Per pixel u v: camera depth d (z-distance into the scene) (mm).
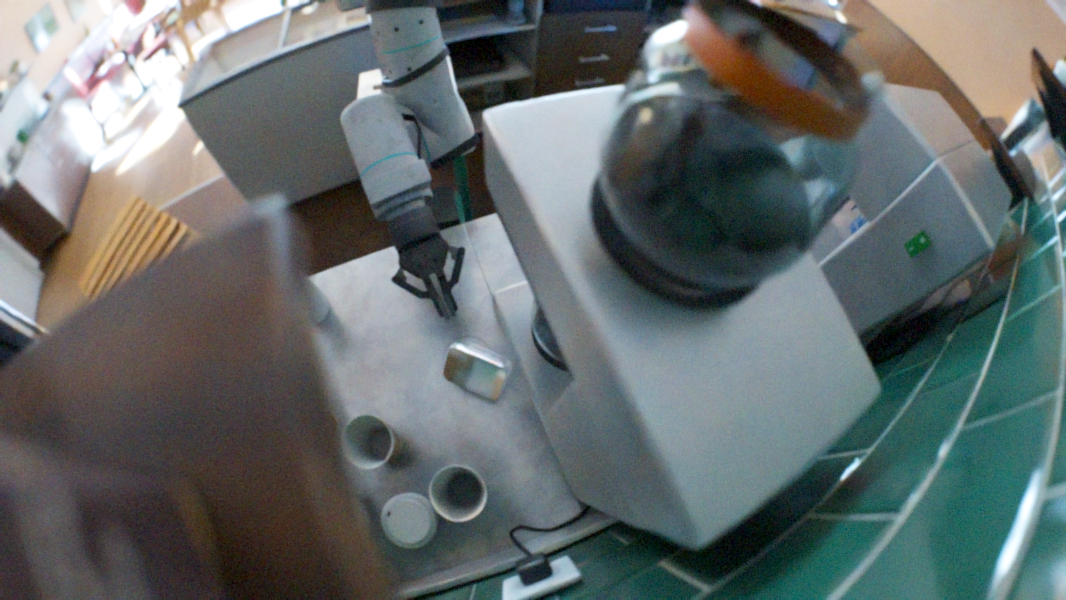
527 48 1698
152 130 2144
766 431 204
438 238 585
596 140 296
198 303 82
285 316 85
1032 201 322
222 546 57
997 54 1178
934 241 309
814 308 244
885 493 164
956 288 436
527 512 545
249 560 57
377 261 716
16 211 998
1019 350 134
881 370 416
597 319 230
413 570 488
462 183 1279
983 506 74
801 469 194
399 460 565
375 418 517
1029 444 67
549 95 1904
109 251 1498
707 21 125
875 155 361
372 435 572
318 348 100
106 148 2077
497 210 405
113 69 2065
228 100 1123
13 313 296
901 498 144
